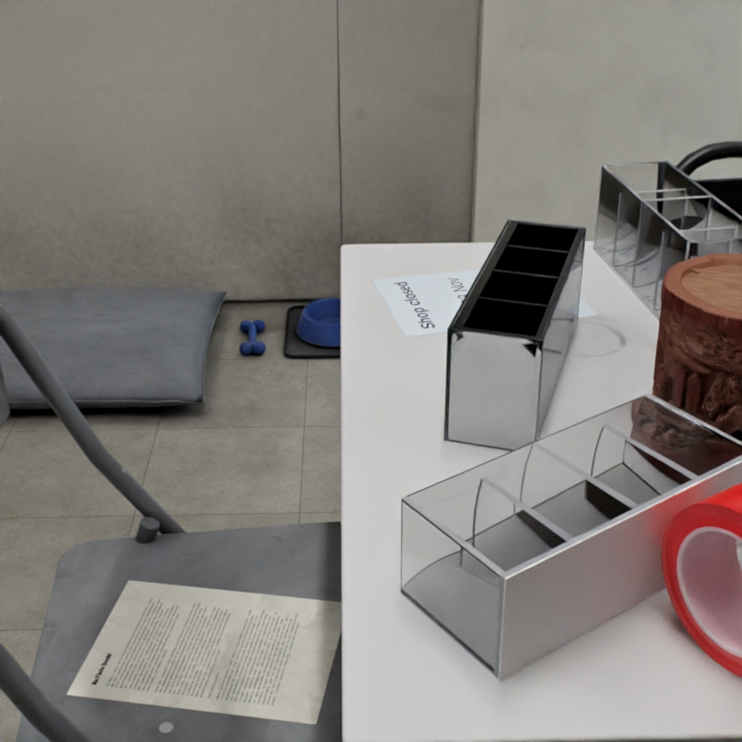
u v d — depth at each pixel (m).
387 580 0.763
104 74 2.585
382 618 0.729
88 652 1.098
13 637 1.782
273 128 2.654
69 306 2.602
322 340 2.639
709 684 0.676
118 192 2.720
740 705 0.661
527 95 2.448
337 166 2.702
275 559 1.224
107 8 2.515
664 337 0.845
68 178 2.700
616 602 0.724
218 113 2.634
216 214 2.753
